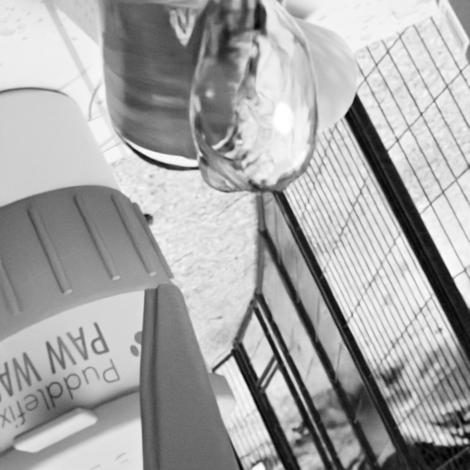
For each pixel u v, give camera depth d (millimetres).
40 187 496
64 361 469
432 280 2059
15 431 469
